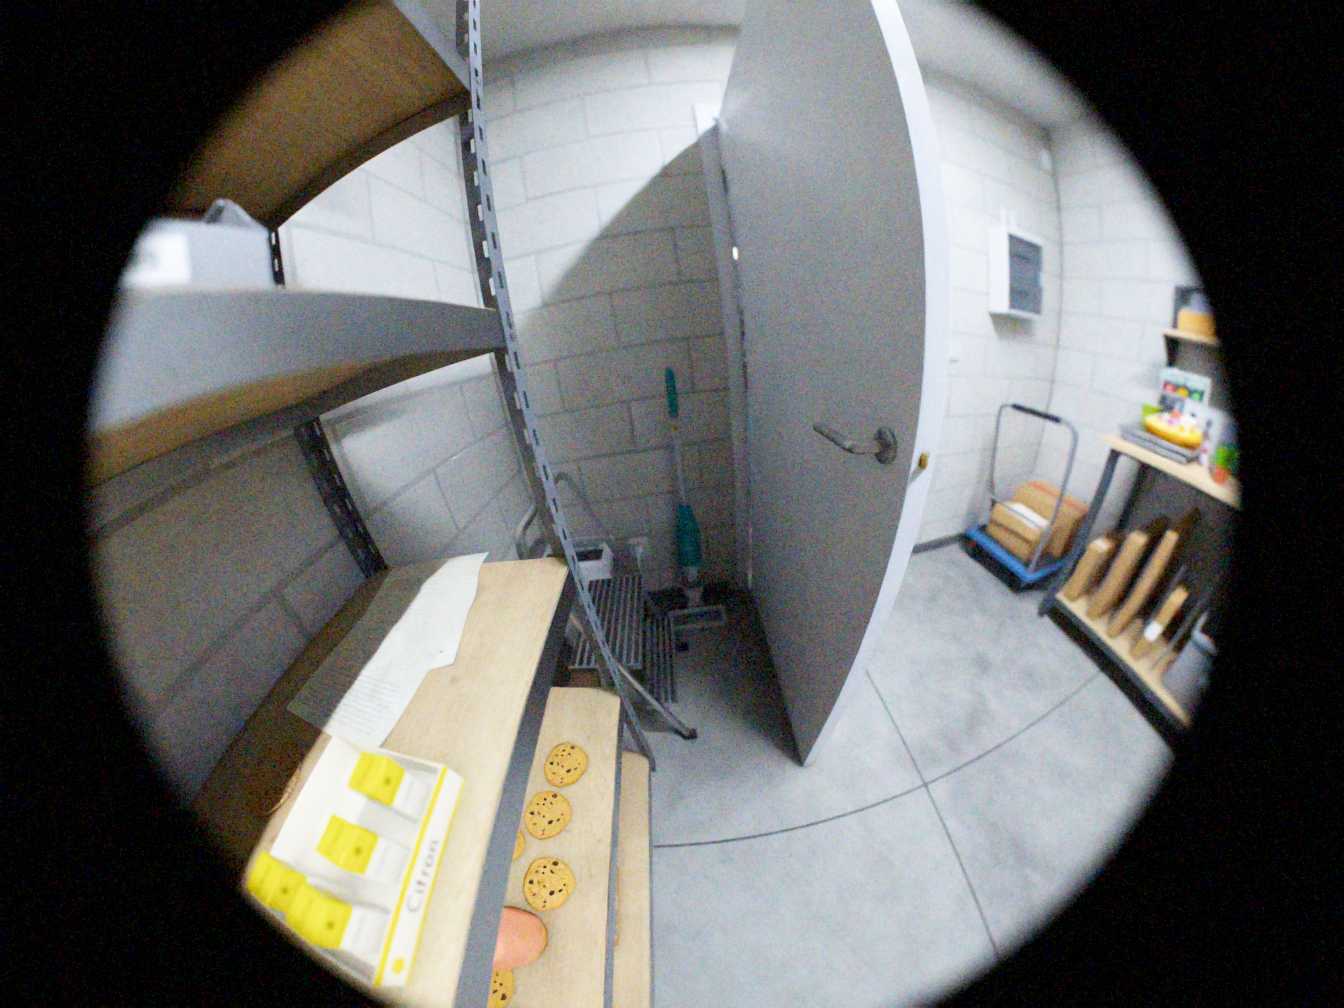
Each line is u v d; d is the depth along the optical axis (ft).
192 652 0.467
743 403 3.851
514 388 1.256
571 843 1.176
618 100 2.232
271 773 0.452
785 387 2.497
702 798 2.457
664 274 3.221
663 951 1.185
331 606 1.279
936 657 3.199
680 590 5.138
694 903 1.552
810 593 2.425
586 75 2.035
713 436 4.071
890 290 1.007
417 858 0.365
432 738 0.733
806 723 2.500
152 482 0.395
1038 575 3.141
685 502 3.999
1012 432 4.036
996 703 2.333
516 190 2.681
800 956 0.980
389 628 1.181
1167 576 1.460
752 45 1.071
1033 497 3.701
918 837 1.551
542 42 1.687
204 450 0.635
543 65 1.909
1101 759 1.074
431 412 2.441
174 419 0.312
